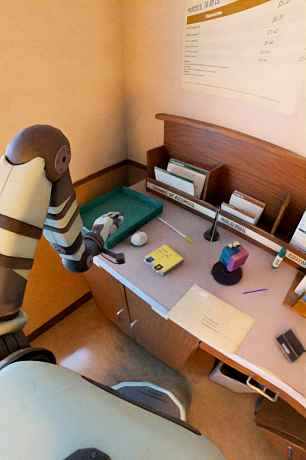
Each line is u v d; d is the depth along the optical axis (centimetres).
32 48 56.8
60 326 150.0
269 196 78.8
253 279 70.3
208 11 52.1
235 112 69.2
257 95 58.8
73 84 75.5
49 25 57.0
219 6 50.1
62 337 143.2
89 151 104.0
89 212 97.1
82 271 48.6
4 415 13.4
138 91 91.3
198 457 13.0
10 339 23.0
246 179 82.2
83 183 111.1
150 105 92.7
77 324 152.4
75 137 93.6
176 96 81.0
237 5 47.9
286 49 46.0
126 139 117.1
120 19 70.6
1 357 20.4
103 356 134.4
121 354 136.2
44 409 13.9
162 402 91.6
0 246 20.6
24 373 16.3
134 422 14.4
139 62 79.2
